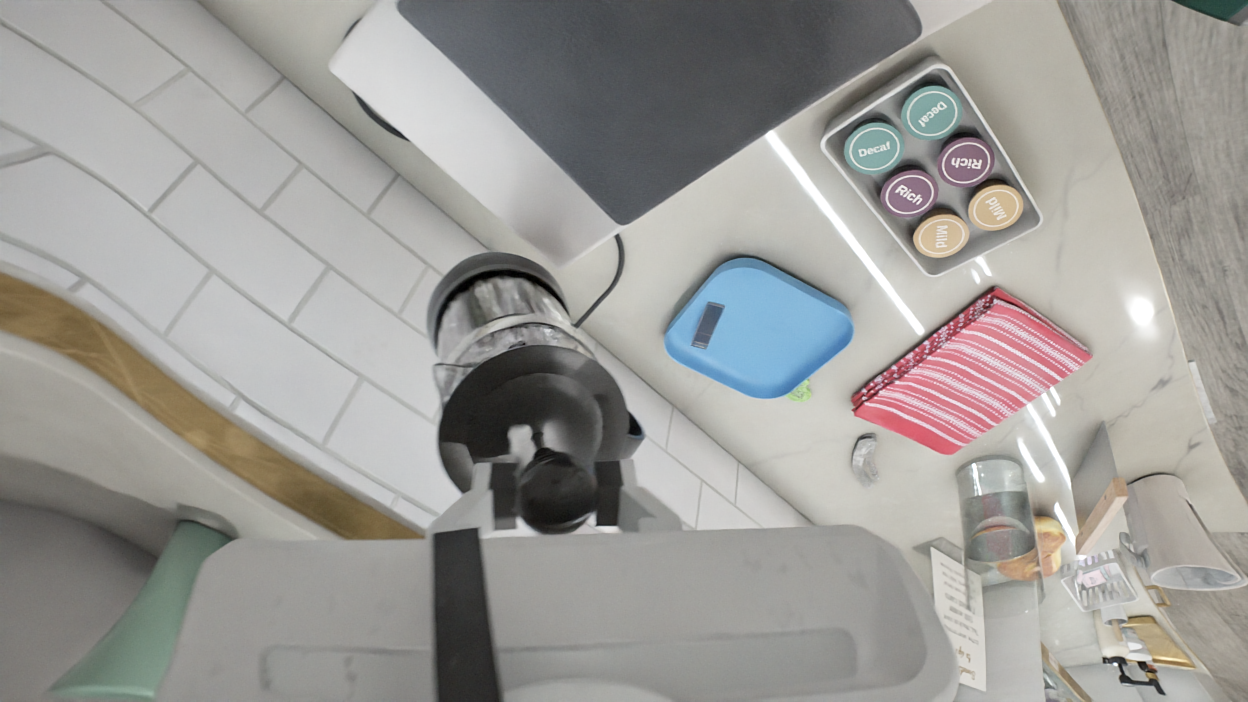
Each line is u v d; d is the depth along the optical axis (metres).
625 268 0.716
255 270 0.520
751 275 0.689
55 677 0.346
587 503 0.207
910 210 0.572
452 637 0.141
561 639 0.154
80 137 0.435
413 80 0.316
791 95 0.265
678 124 0.284
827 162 0.580
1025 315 0.644
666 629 0.159
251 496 0.261
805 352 0.760
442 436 0.239
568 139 0.299
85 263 0.408
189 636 0.139
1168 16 1.143
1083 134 0.502
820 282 0.683
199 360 0.460
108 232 0.427
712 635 0.158
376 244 0.621
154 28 0.505
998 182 0.545
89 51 0.464
